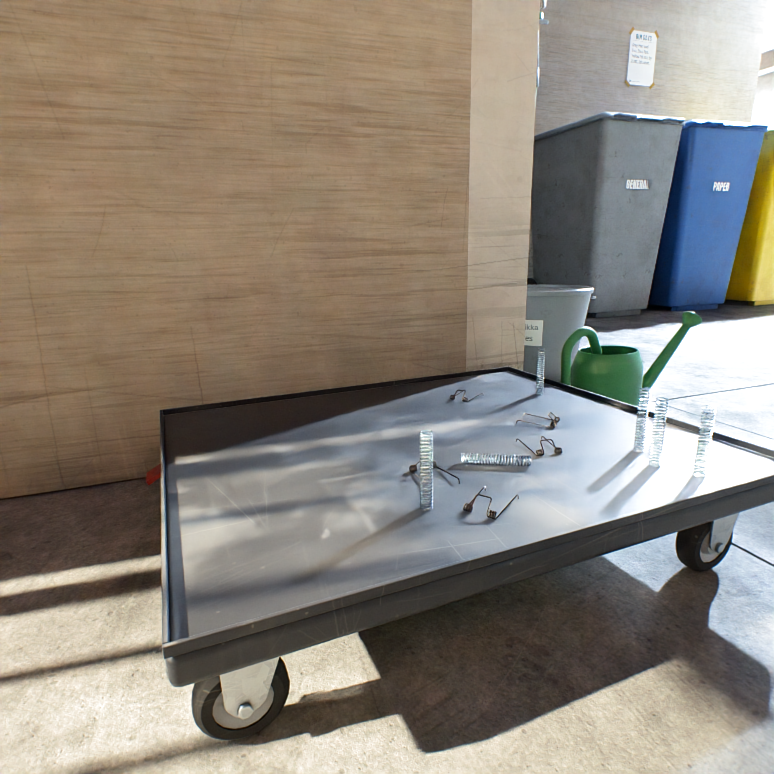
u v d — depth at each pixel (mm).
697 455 560
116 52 756
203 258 860
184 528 475
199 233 849
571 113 3220
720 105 3594
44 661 498
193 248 851
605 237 2671
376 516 489
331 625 365
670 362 1709
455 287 1030
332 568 410
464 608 559
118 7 744
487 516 479
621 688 453
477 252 1028
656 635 514
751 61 3597
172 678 329
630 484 542
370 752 400
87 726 428
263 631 347
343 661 490
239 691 391
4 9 703
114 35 750
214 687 388
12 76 722
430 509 497
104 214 798
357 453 643
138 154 795
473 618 543
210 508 512
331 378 985
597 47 3176
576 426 722
